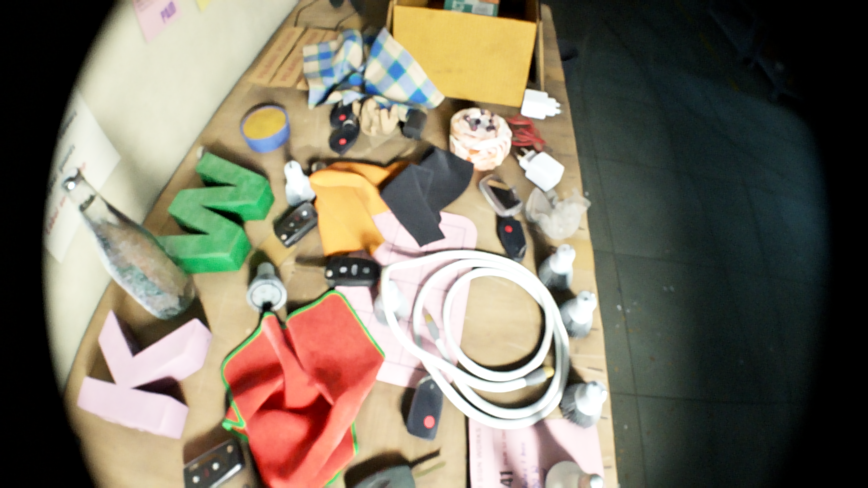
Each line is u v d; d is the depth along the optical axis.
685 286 1.434
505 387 0.398
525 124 0.656
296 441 0.353
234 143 0.610
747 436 1.114
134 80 0.469
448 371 0.395
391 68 0.655
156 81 0.515
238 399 0.367
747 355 1.275
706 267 1.489
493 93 0.660
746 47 2.452
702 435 1.123
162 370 0.366
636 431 1.134
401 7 0.605
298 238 0.497
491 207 0.548
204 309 0.444
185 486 0.324
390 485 0.340
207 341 0.414
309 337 0.416
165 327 0.428
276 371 0.399
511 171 0.590
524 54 0.615
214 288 0.460
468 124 0.577
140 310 0.438
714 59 2.548
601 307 1.374
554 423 0.387
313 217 0.505
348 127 0.611
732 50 2.695
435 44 0.630
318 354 0.408
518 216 0.540
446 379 0.406
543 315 0.456
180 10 0.530
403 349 0.423
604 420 0.390
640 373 1.239
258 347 0.418
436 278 0.467
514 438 0.377
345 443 0.362
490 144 0.564
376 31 0.751
